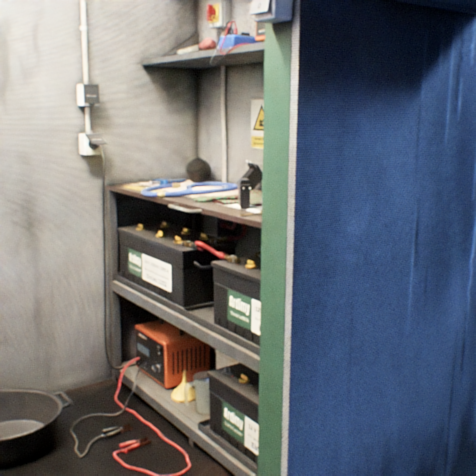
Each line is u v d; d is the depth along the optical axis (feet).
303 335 4.066
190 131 8.554
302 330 4.052
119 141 7.963
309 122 3.780
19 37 7.032
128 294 7.721
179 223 8.705
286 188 3.865
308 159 3.827
